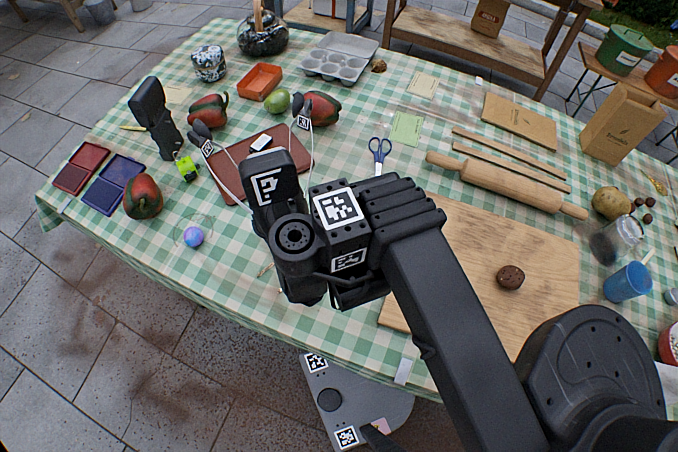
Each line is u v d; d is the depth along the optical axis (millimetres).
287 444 971
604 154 703
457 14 2518
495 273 538
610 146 676
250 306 510
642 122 585
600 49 1498
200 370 1079
